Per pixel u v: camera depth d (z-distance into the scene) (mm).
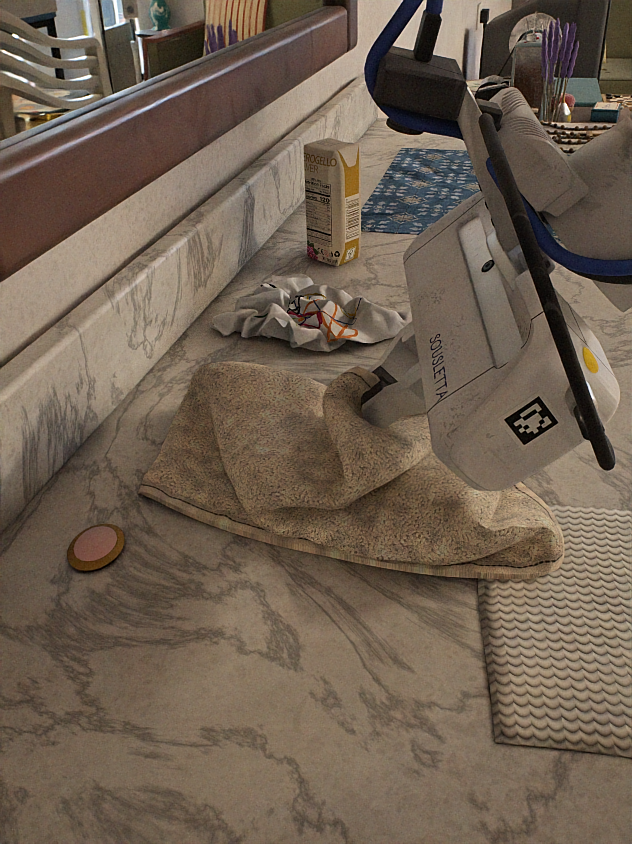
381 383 433
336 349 591
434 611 368
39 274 481
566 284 678
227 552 406
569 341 272
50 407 451
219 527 421
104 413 511
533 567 383
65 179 434
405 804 289
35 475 444
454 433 339
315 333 576
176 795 295
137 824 286
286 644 354
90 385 490
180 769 304
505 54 2498
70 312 491
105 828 285
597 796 289
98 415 504
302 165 870
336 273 714
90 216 464
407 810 287
